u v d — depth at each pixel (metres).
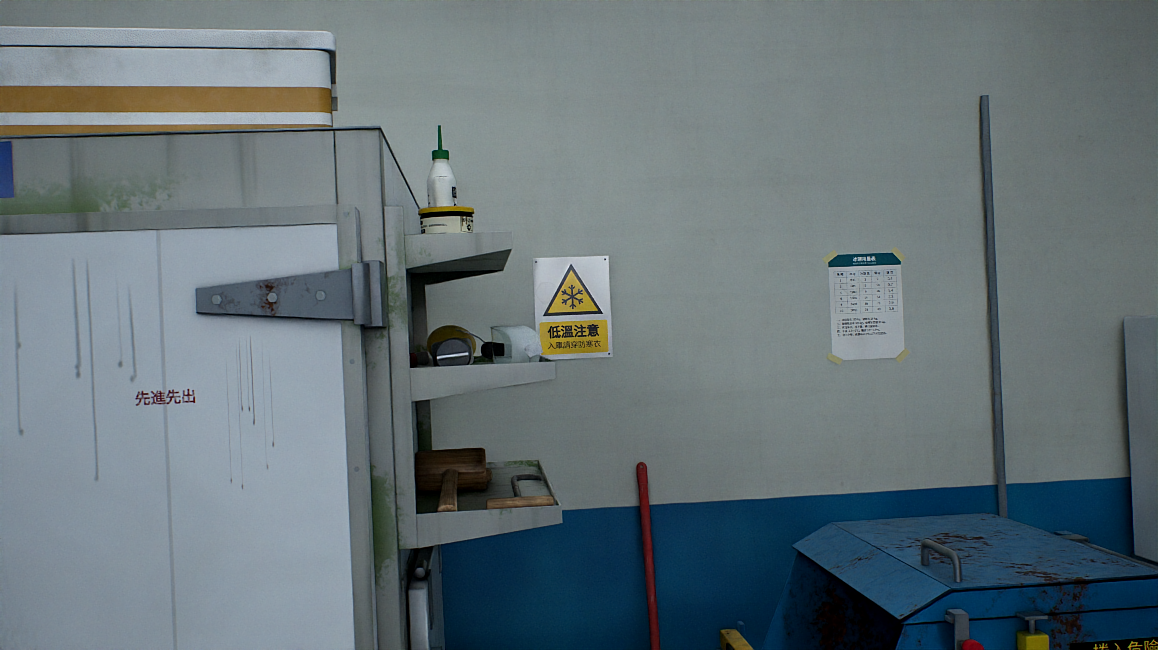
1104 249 3.223
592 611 3.075
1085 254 3.217
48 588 1.624
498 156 3.060
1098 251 3.221
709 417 3.110
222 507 1.648
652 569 3.001
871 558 2.186
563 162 3.076
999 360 3.150
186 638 1.642
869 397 3.154
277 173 1.729
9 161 1.691
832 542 2.388
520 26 3.068
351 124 3.023
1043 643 1.856
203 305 1.639
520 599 3.057
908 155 3.170
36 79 1.942
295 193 1.732
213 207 1.720
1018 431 3.195
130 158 1.709
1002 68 3.198
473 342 2.263
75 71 1.956
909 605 1.897
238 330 1.652
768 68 3.133
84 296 1.631
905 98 3.170
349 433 1.665
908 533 2.354
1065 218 3.212
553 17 3.077
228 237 1.651
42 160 1.696
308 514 1.660
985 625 1.884
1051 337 3.206
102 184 1.704
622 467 3.086
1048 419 3.203
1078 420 3.212
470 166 3.052
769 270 3.129
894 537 2.318
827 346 3.143
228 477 1.649
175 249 1.644
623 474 3.086
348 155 1.740
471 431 3.047
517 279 3.062
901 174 3.167
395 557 1.742
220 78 2.008
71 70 1.955
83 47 1.961
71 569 1.627
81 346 1.631
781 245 3.133
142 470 1.637
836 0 3.153
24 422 1.622
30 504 1.622
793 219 3.137
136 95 1.977
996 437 3.155
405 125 3.036
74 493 1.628
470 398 3.048
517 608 3.056
